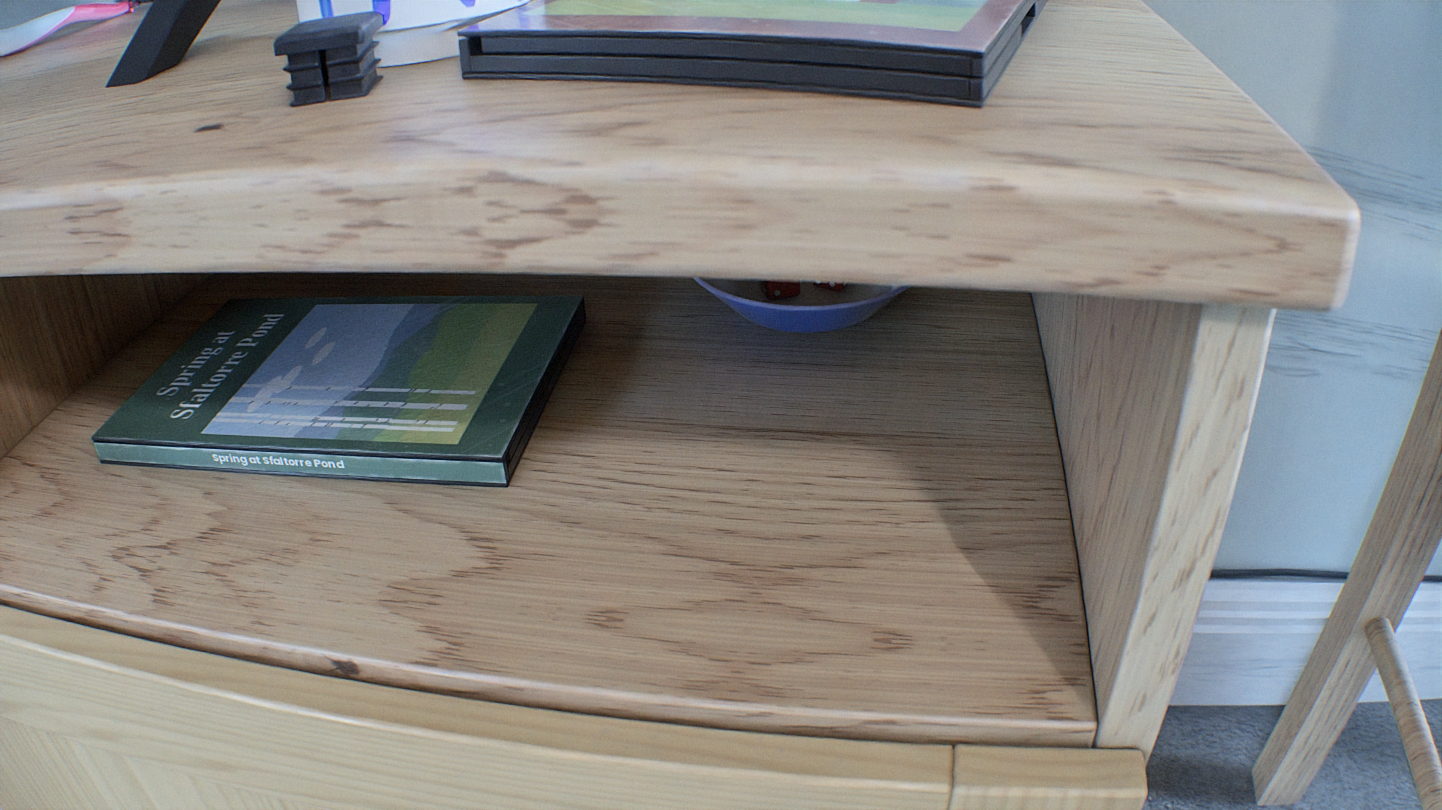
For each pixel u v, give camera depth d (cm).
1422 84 52.2
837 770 28.2
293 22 40.4
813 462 40.1
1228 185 18.9
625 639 32.4
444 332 47.6
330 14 29.0
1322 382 63.7
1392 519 52.9
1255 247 19.0
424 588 34.7
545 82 26.7
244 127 25.6
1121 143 21.0
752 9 27.0
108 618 33.7
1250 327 21.1
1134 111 23.1
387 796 32.1
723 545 36.1
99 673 32.3
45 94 35.1
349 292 55.5
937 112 22.9
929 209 19.9
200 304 55.7
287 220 22.4
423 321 48.7
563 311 48.8
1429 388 49.1
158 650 32.7
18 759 39.4
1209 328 21.3
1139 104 23.7
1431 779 44.7
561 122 23.3
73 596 34.2
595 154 21.1
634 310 51.7
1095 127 21.9
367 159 21.9
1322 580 71.6
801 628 32.4
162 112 28.6
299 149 23.2
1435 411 48.2
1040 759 27.9
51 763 38.5
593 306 52.3
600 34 25.6
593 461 40.8
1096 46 29.3
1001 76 25.6
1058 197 19.3
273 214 22.4
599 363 47.4
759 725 30.1
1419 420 50.2
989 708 29.0
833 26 24.7
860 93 24.0
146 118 28.2
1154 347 25.4
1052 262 20.0
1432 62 51.3
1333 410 64.5
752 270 21.3
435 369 44.7
